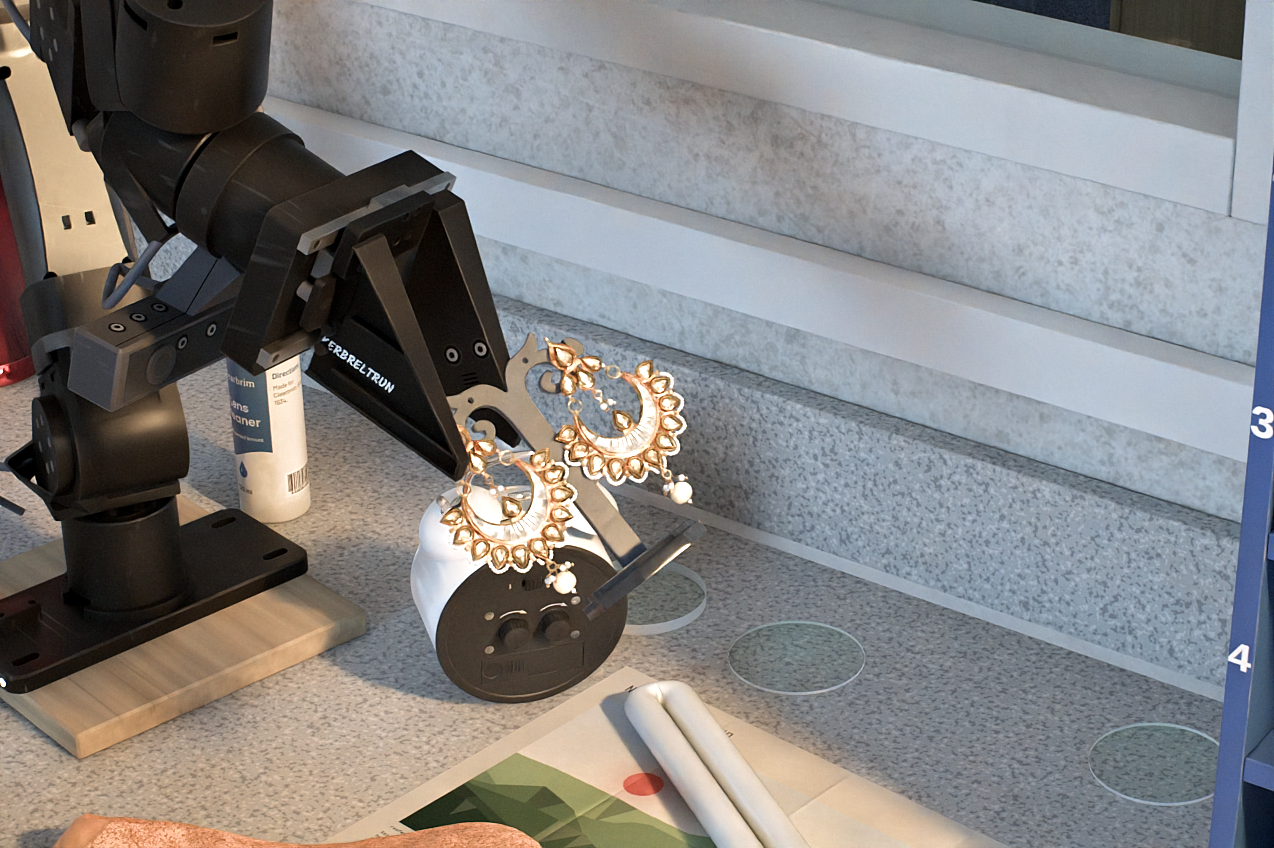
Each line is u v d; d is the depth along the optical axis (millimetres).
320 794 1349
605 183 1562
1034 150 1381
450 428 1117
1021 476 1441
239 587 1477
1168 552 1403
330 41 1650
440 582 1379
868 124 1436
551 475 1141
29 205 1393
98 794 1349
